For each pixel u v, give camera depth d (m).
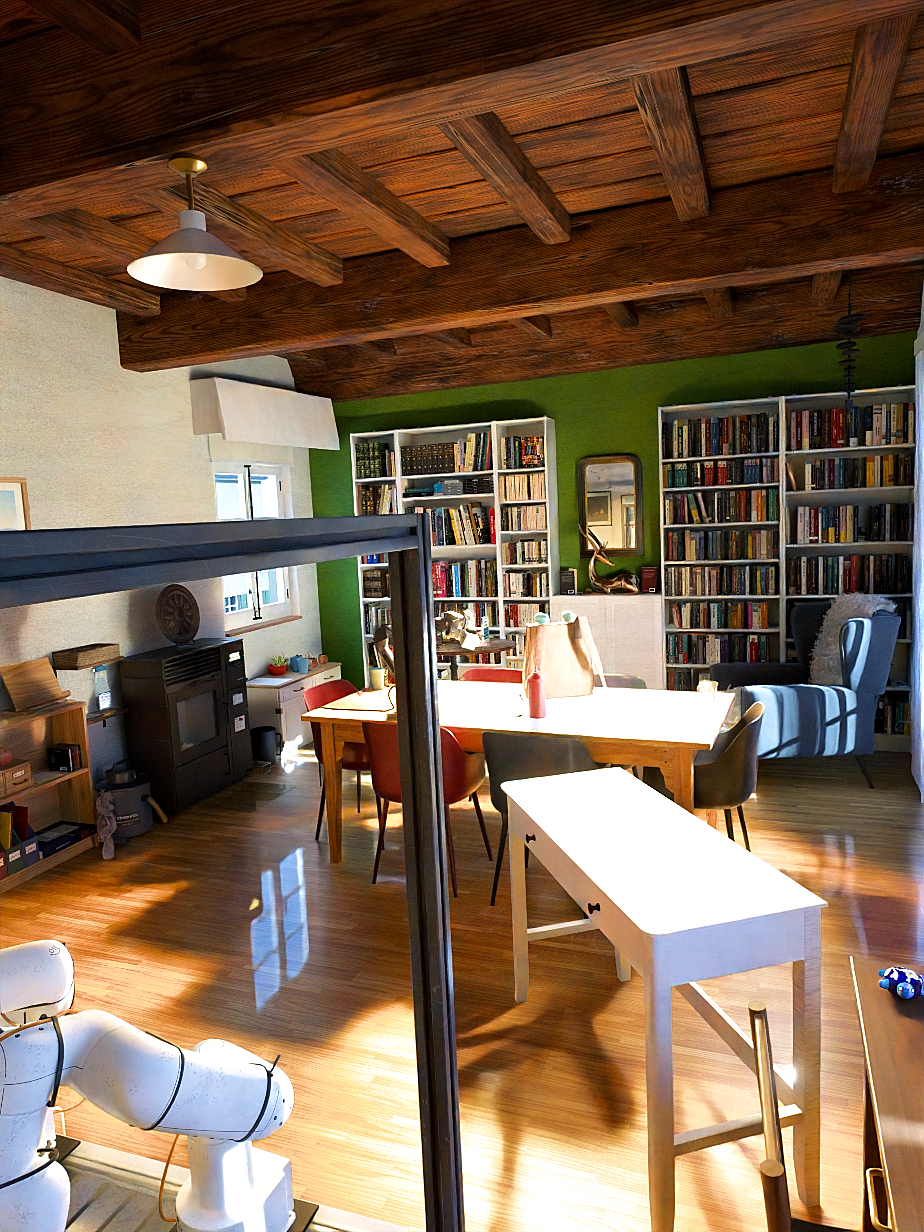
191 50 2.066
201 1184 1.070
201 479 5.735
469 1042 2.699
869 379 5.512
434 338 6.266
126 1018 2.919
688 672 5.923
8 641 4.288
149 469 5.259
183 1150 2.291
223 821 4.801
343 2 1.909
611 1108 2.374
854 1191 2.053
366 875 3.990
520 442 6.196
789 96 2.822
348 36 1.914
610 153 3.212
